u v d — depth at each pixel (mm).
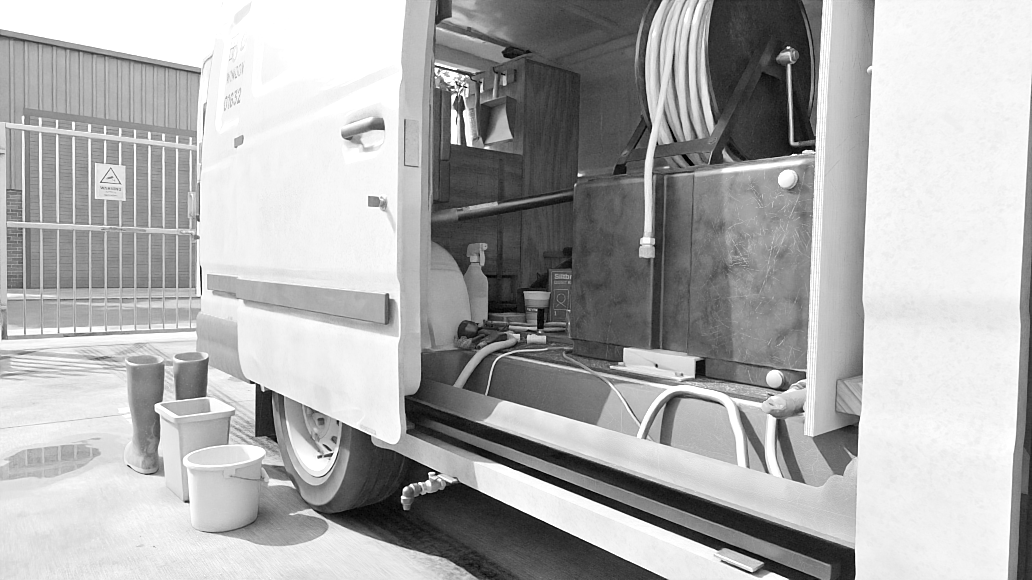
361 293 1487
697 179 1268
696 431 1111
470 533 1867
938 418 693
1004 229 638
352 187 1537
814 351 865
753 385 1189
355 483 1807
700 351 1266
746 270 1190
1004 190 637
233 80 2625
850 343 928
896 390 724
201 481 1820
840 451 931
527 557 1722
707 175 1251
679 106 1473
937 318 690
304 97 1768
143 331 5832
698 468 967
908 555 715
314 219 1710
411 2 1376
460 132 3425
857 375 947
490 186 3042
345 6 1631
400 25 1375
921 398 705
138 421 2304
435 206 2855
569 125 3349
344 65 1580
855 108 904
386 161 1410
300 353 1809
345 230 1569
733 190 1208
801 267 1114
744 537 927
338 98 1609
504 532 1879
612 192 1436
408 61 1409
